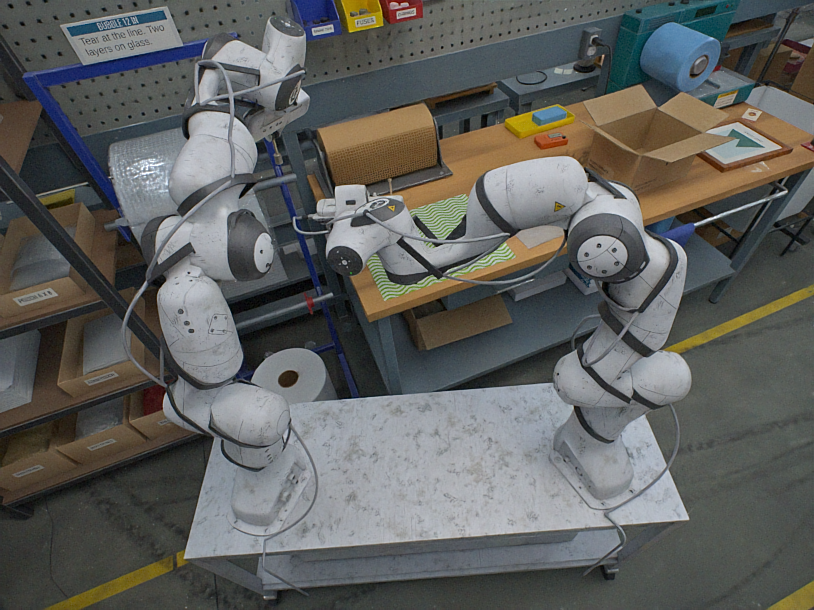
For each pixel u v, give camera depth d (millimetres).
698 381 1967
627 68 1748
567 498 1047
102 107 1286
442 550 1386
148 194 1072
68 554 1653
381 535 1018
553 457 1103
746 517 1604
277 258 1278
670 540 1570
